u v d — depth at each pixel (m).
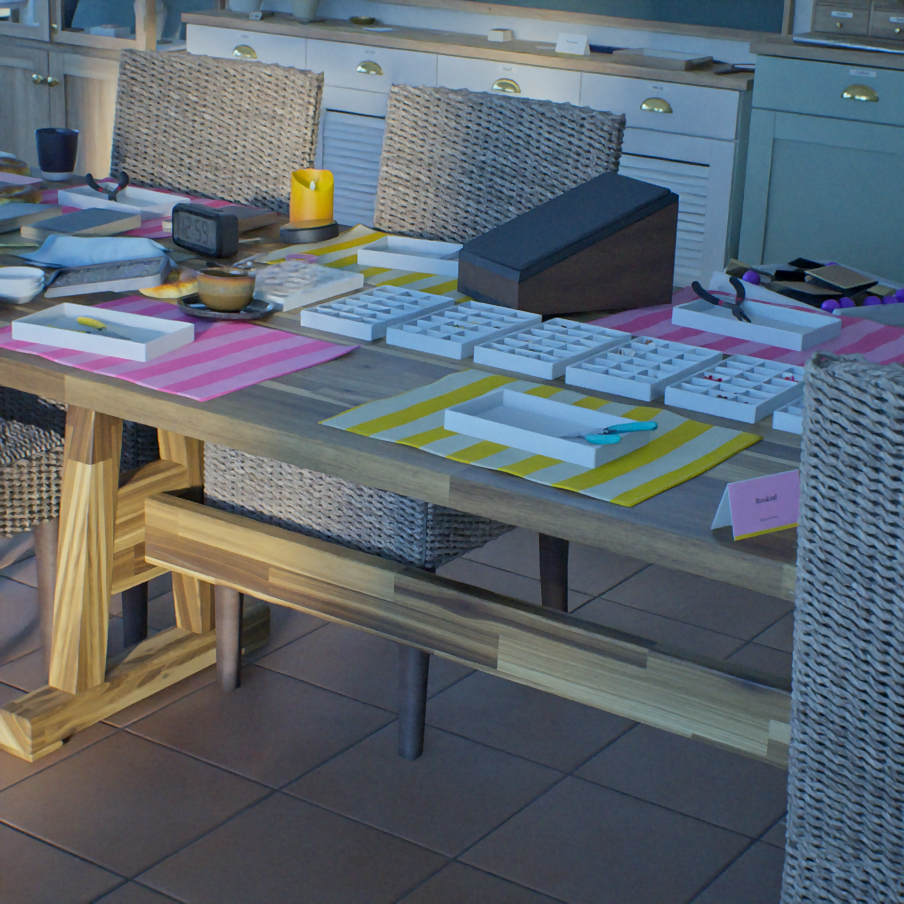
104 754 3.037
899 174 4.842
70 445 2.998
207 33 6.181
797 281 4.627
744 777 3.049
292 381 2.452
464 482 2.119
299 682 3.315
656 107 5.299
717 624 3.627
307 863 2.748
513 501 2.087
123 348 2.514
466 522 2.994
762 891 2.724
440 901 2.666
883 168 4.862
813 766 1.895
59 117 6.533
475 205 3.281
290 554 2.952
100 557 3.045
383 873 2.730
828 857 1.939
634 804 2.951
